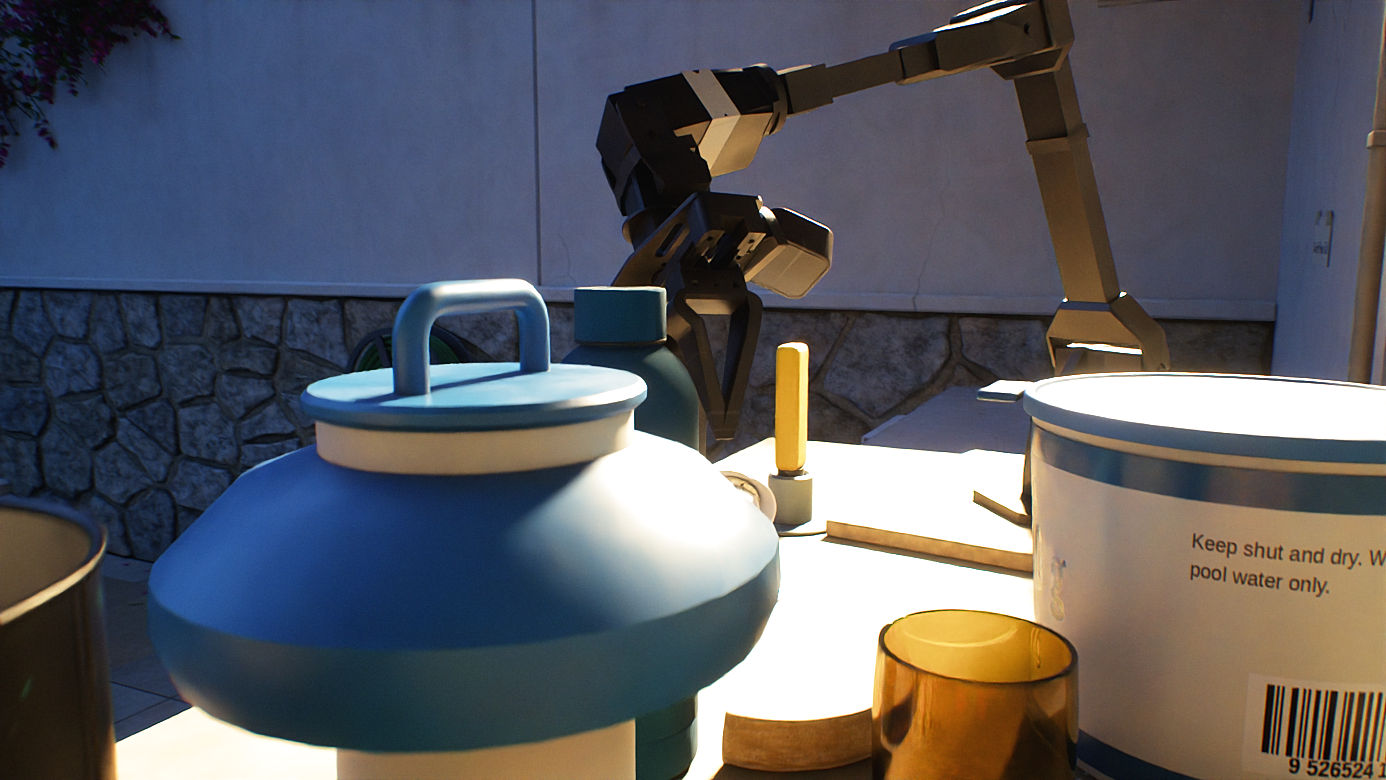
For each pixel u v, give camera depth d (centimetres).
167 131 332.3
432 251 291.0
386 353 276.3
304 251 312.7
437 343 278.3
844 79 65.9
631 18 254.3
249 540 24.7
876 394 236.3
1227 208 202.5
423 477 25.7
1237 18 197.6
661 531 25.8
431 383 29.7
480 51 275.2
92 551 13.0
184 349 337.4
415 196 291.2
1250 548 38.3
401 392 27.1
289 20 303.4
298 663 22.1
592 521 24.9
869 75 66.9
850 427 239.4
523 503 24.9
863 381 237.4
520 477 26.0
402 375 27.1
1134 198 209.6
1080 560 43.9
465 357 281.5
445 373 32.2
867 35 229.2
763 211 59.1
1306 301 159.1
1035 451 47.6
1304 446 36.6
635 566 24.6
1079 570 44.0
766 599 27.9
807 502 85.7
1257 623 38.7
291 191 311.9
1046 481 46.1
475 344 284.2
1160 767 41.8
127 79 337.3
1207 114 201.9
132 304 346.7
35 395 376.4
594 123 262.7
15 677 11.0
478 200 281.8
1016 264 221.5
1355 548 37.2
